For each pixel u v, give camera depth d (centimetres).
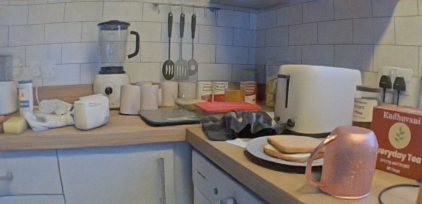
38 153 63.6
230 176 58.7
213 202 66.0
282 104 76.2
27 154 62.0
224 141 67.0
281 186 41.6
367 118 60.2
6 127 59.0
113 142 71.5
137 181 78.0
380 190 37.7
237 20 149.8
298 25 123.1
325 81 69.1
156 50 133.3
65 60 114.1
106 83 103.1
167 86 118.7
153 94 102.4
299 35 123.1
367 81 90.7
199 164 73.2
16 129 60.3
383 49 82.6
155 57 133.7
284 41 133.4
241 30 151.8
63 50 112.9
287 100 74.1
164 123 80.7
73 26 113.1
